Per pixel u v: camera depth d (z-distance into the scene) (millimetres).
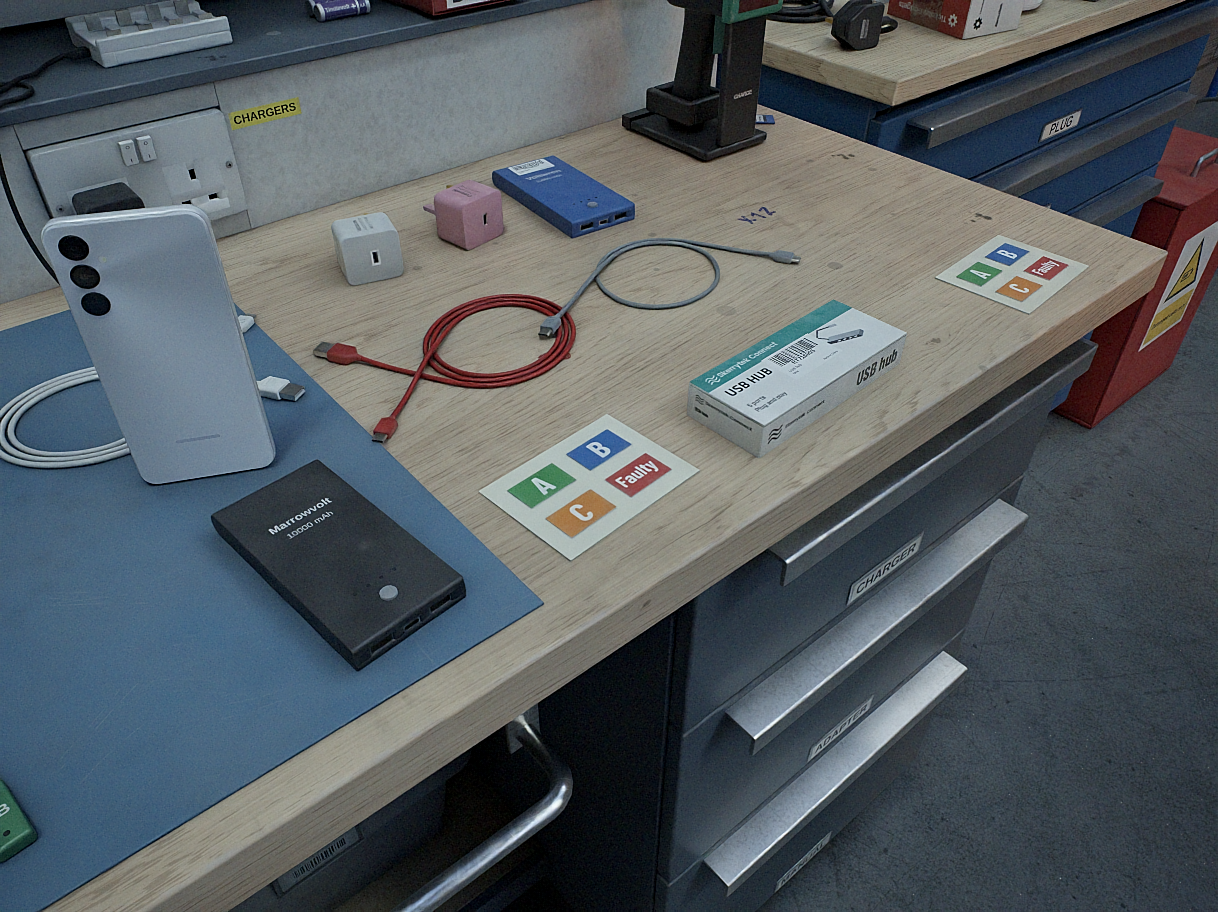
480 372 648
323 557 486
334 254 783
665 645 675
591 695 823
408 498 544
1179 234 1780
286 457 573
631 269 763
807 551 615
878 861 1301
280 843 398
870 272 760
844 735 1010
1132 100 1427
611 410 614
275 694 438
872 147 967
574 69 960
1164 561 1748
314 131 813
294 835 401
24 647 459
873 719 1030
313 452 577
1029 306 715
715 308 715
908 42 1084
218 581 494
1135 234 1810
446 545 514
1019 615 1646
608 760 856
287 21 827
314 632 467
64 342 674
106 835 384
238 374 520
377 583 472
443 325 691
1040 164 1286
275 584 481
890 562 825
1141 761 1422
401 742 421
